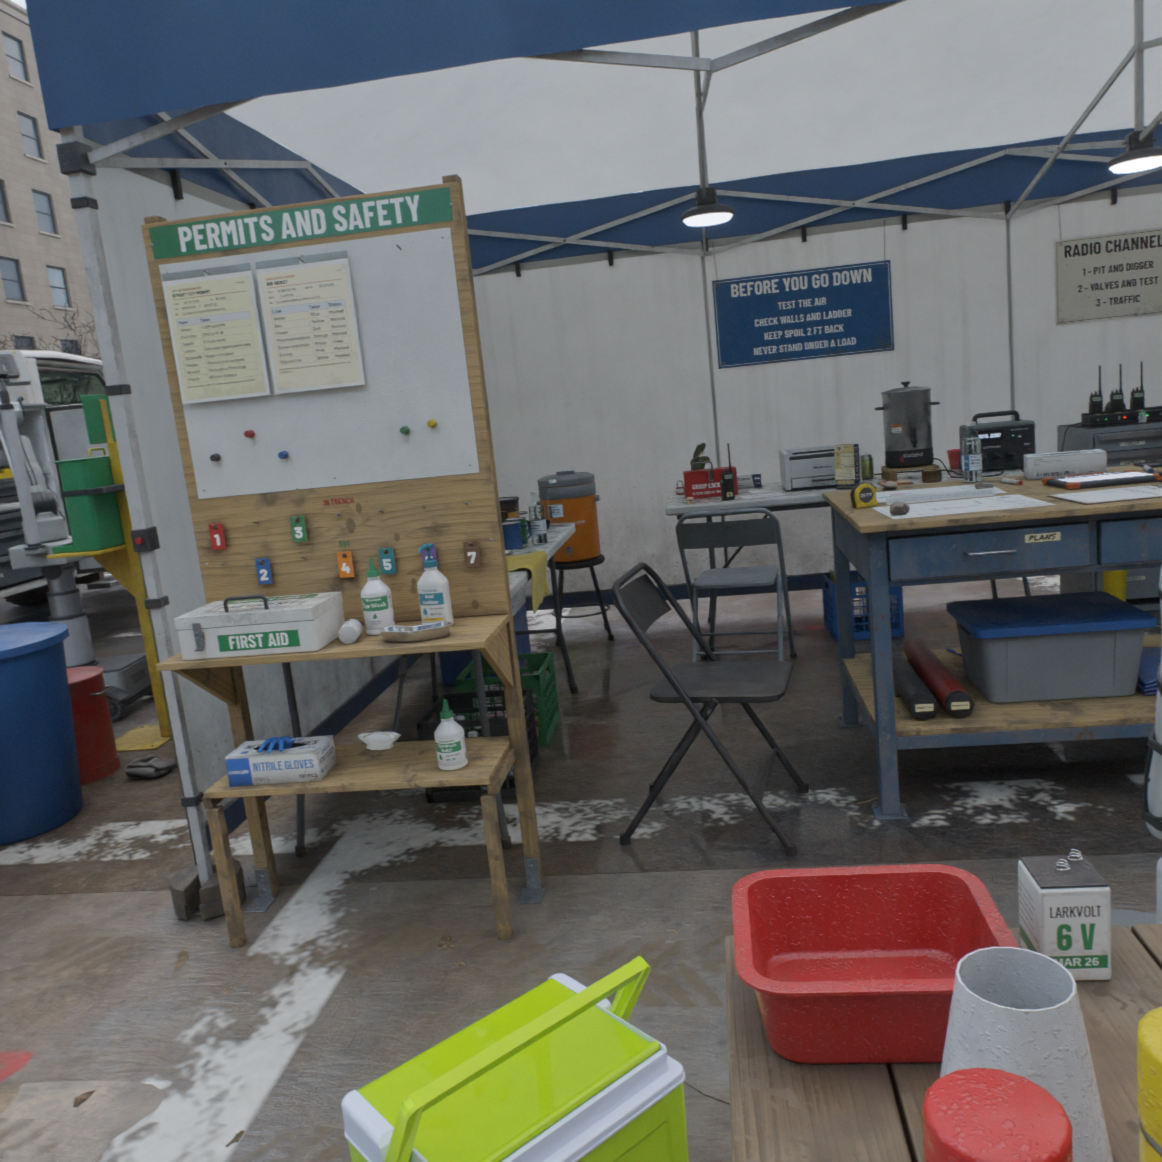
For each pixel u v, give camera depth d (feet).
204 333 7.902
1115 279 16.234
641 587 9.772
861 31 13.254
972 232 16.378
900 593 15.414
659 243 17.031
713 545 13.656
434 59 7.217
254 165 10.861
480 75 12.646
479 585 8.071
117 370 8.007
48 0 7.470
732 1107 2.729
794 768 10.656
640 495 17.865
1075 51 13.914
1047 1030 2.226
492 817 7.619
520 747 8.344
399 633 7.401
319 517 8.128
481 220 17.333
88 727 12.517
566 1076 4.802
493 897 7.746
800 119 15.057
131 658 15.999
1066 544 8.561
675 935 7.610
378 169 14.211
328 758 8.058
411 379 7.819
